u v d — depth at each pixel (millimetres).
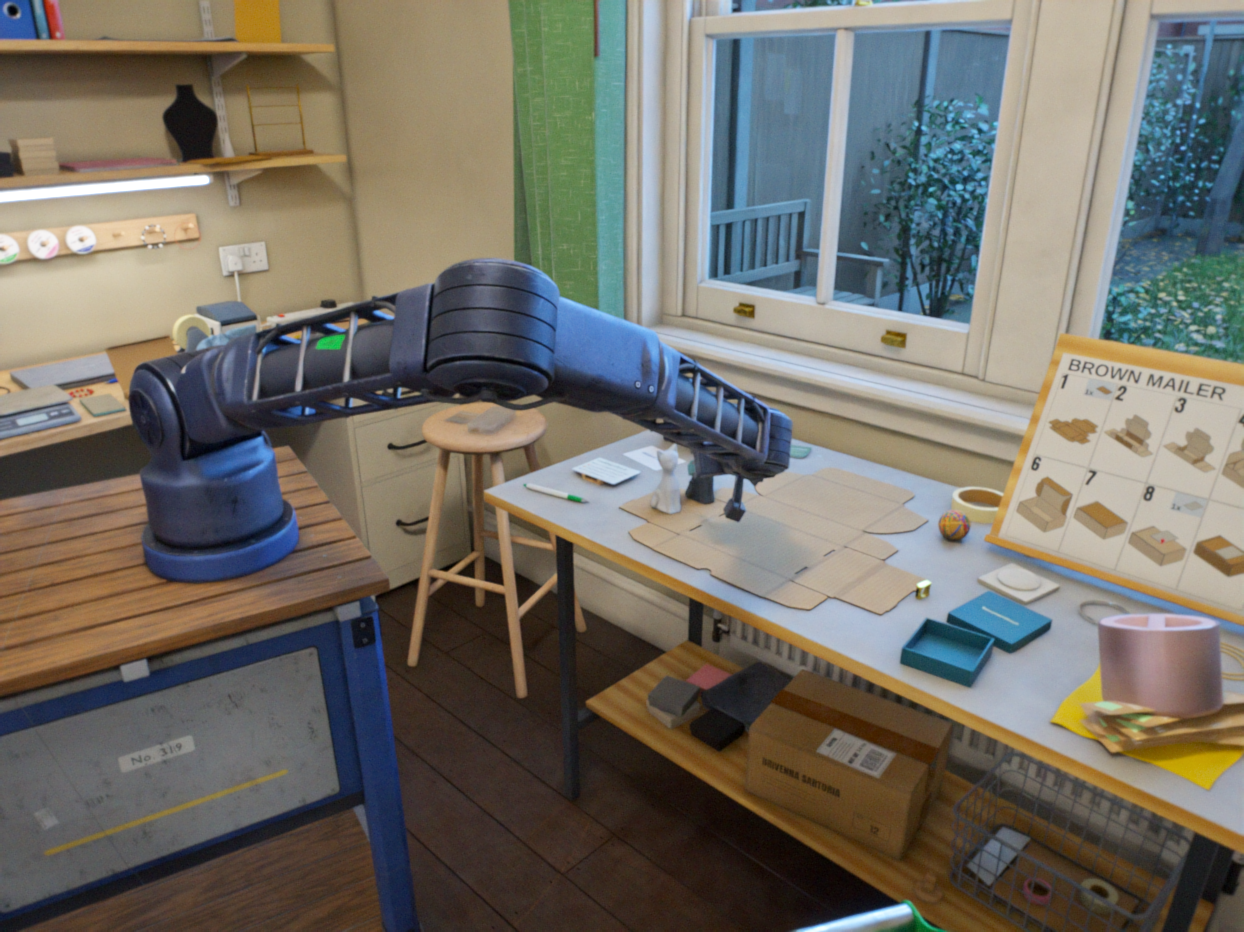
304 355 963
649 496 1597
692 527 1484
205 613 1103
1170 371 1290
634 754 2114
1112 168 1497
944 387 1792
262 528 1205
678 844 1858
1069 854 1543
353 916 1505
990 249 1679
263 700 1183
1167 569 1248
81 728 1071
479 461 2424
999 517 1404
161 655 1100
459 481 2858
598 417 2450
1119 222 1529
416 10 2506
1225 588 1201
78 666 1015
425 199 2724
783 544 1426
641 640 2551
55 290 2461
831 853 1555
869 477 1675
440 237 2725
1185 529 1243
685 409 1017
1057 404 1380
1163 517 1263
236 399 1004
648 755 2110
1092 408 1347
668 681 1921
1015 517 1389
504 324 792
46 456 2558
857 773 1528
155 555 1169
